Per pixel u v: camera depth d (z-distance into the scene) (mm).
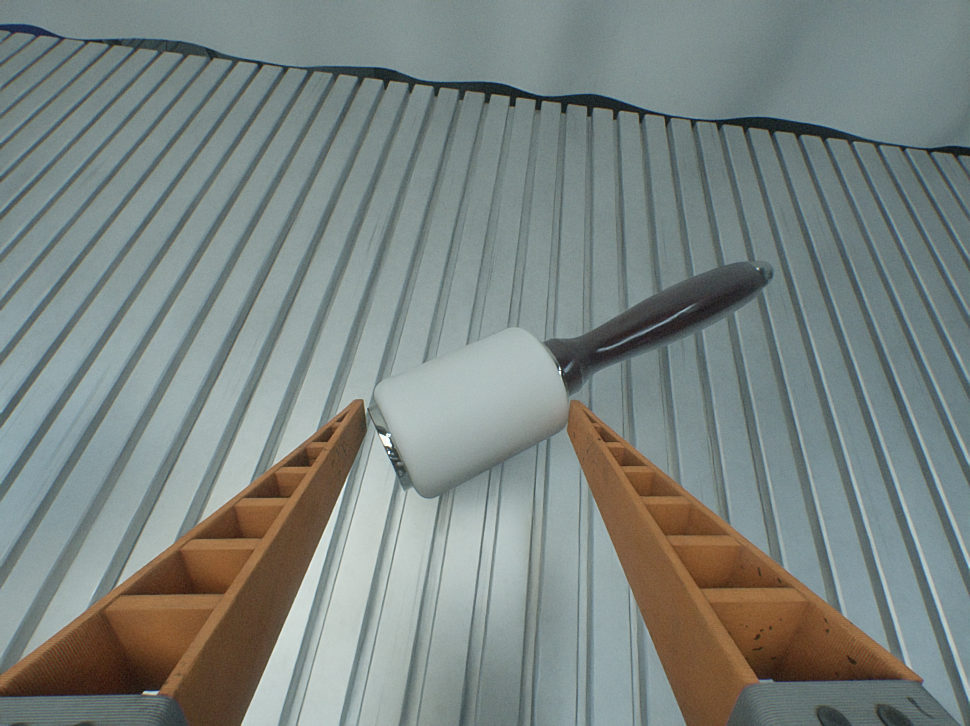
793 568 273
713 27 430
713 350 351
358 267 373
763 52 448
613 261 393
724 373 341
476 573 261
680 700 85
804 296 384
